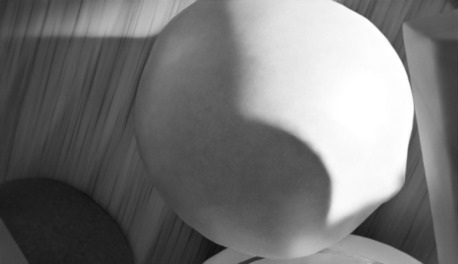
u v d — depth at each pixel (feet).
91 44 0.580
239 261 0.568
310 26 0.372
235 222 0.377
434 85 0.224
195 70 0.376
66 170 0.619
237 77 0.358
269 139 0.348
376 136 0.370
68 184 0.622
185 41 0.394
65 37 0.583
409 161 0.555
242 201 0.364
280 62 0.355
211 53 0.374
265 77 0.352
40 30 0.586
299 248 0.397
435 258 0.574
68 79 0.593
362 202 0.393
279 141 0.348
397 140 0.393
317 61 0.356
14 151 0.624
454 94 0.205
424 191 0.560
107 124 0.598
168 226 0.614
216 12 0.394
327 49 0.362
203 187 0.372
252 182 0.357
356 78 0.362
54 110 0.604
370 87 0.367
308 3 0.392
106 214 0.610
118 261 0.586
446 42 0.197
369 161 0.373
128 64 0.579
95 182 0.616
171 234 0.616
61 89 0.597
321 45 0.363
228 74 0.362
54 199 0.572
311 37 0.366
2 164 0.630
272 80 0.351
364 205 0.398
